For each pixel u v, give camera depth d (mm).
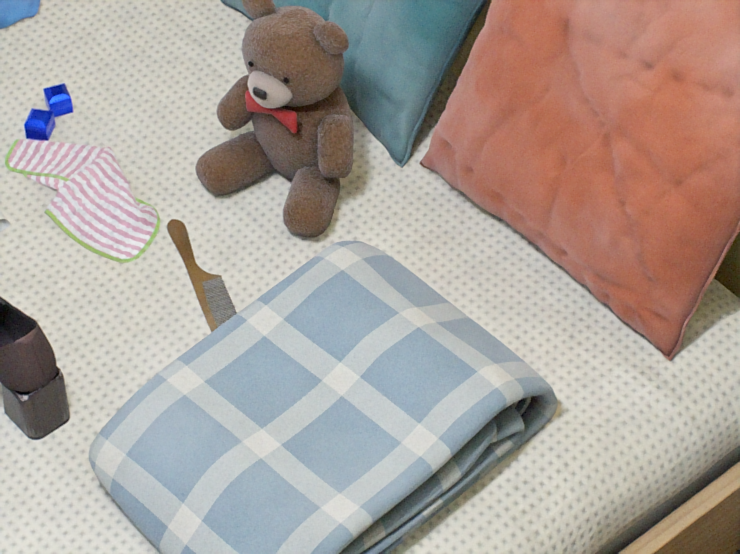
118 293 2372
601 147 2251
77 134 2539
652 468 2246
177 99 2577
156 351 2317
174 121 2552
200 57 2626
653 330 2283
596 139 2254
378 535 2095
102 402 2271
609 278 2287
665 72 2191
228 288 2375
